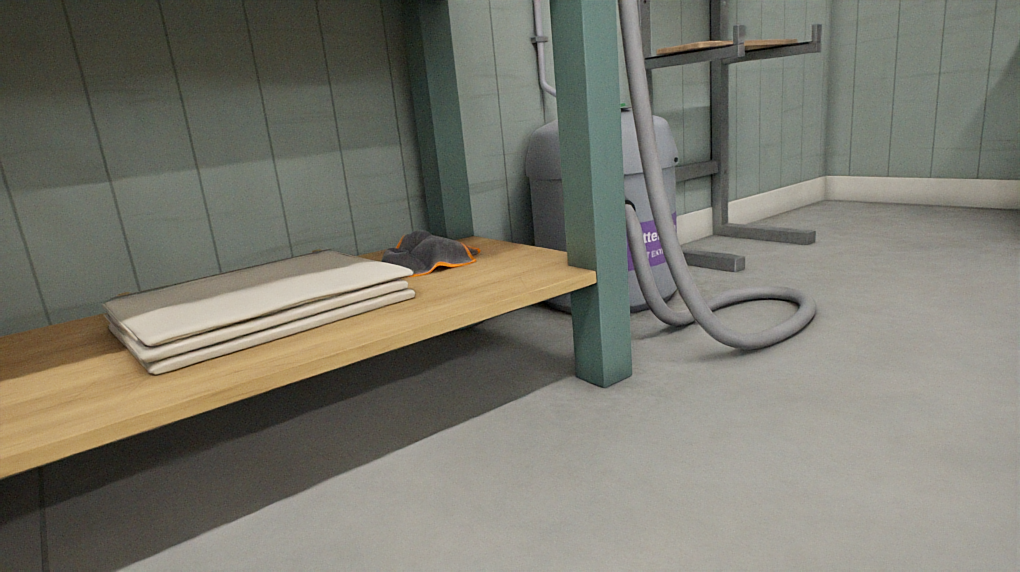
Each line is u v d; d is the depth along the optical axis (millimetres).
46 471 946
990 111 1974
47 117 975
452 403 1035
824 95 2333
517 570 646
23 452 572
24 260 987
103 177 1031
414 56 1249
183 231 1115
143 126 1053
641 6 1642
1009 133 1950
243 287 892
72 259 1024
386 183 1334
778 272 1568
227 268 1170
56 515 828
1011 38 1891
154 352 717
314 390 1141
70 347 861
